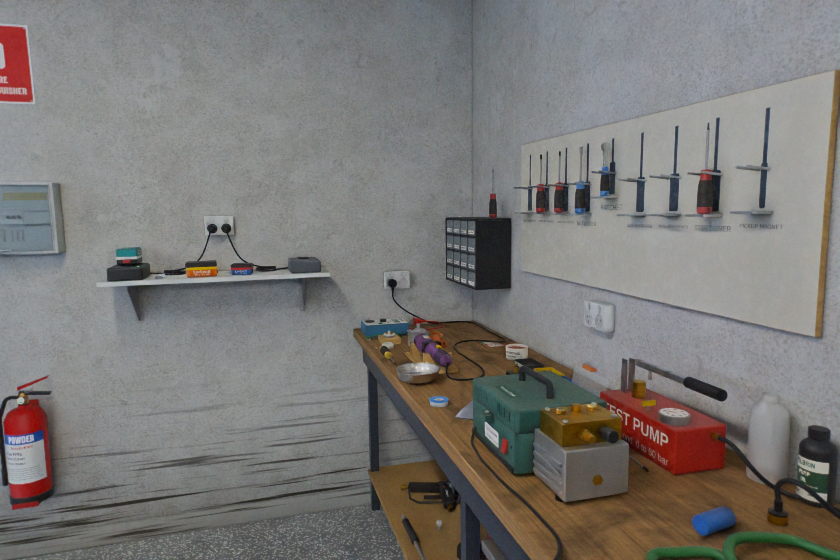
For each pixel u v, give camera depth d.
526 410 1.236
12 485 2.385
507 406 1.270
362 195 2.774
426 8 2.752
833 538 1.022
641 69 1.638
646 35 1.613
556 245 2.103
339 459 2.894
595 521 1.079
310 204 2.715
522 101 2.347
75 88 2.416
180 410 2.669
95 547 2.628
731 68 1.339
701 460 1.267
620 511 1.113
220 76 2.552
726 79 1.354
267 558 2.515
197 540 2.662
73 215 2.466
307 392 2.813
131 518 2.668
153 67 2.481
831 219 1.128
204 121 2.556
